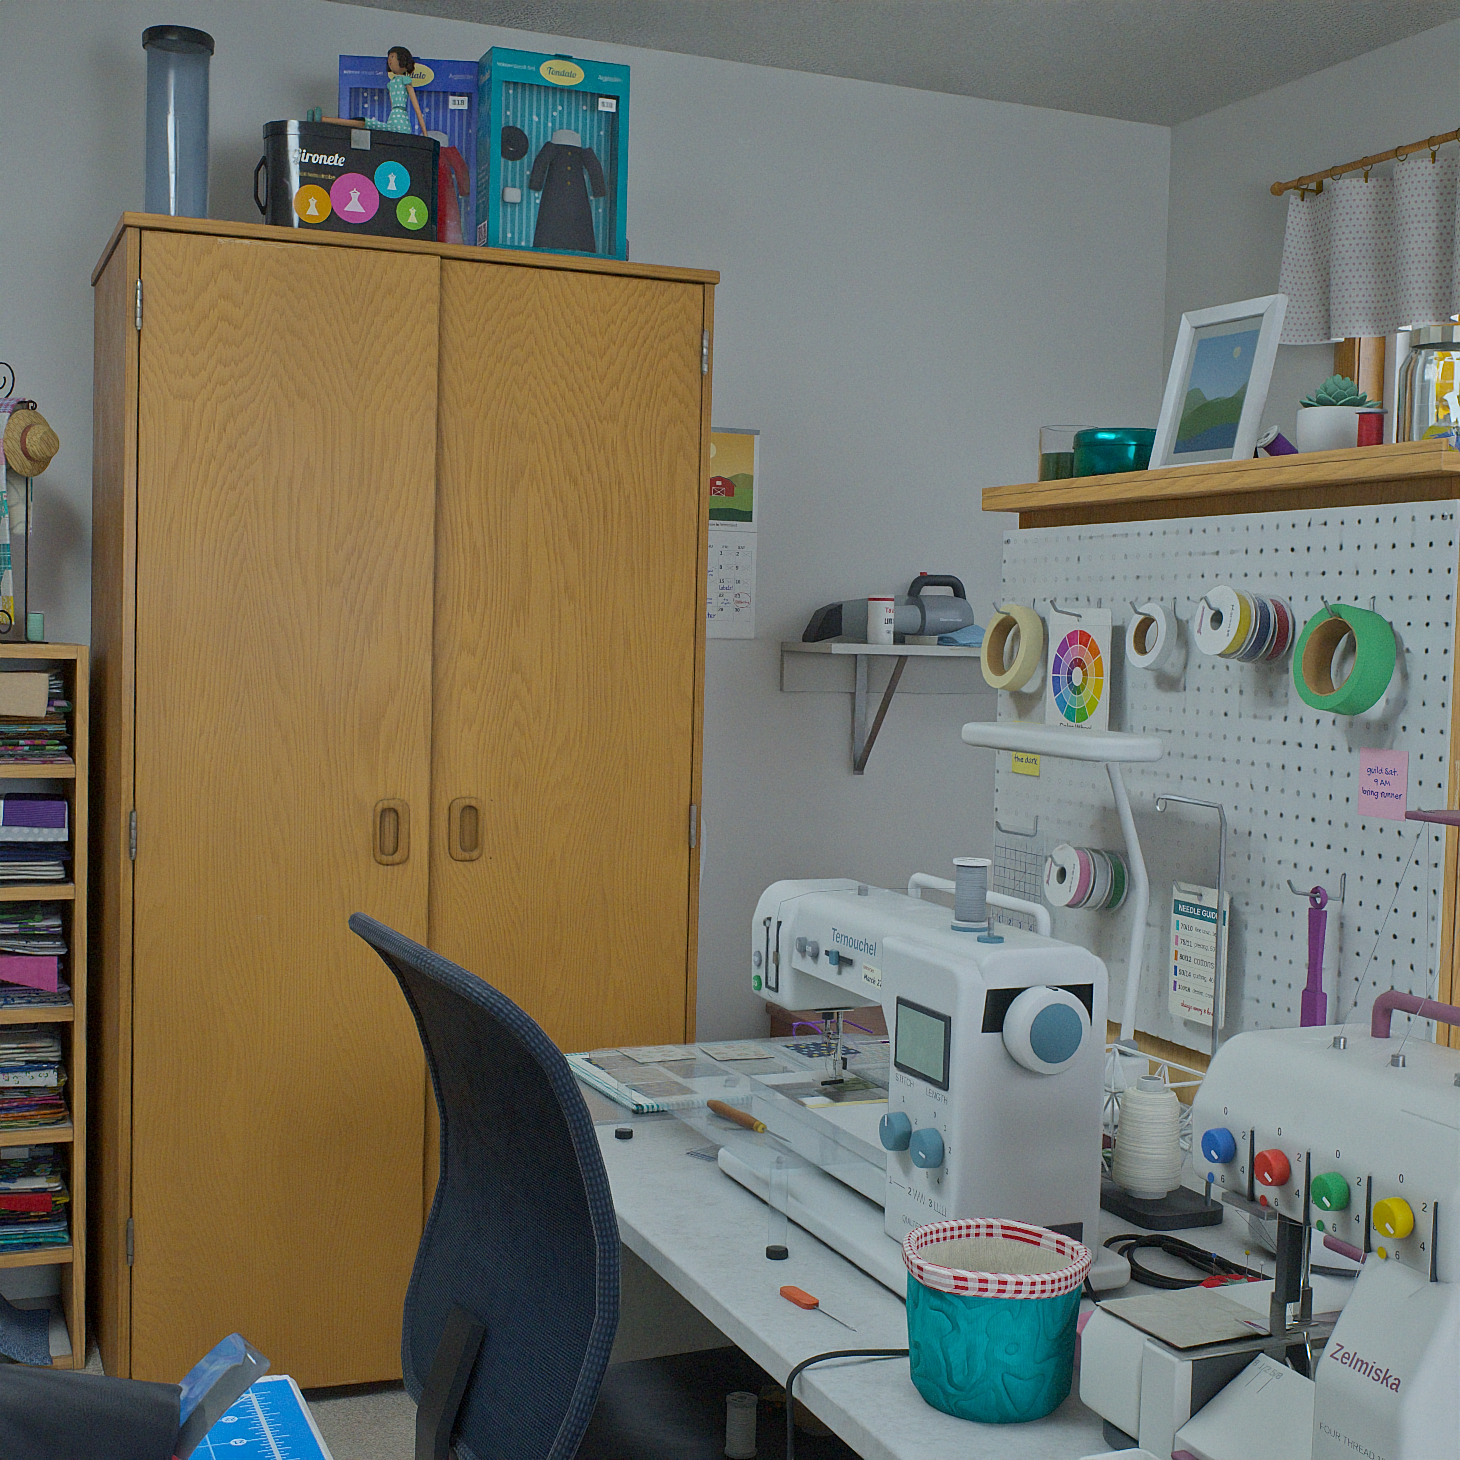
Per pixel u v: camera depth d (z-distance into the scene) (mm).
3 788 3438
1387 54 3691
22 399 3176
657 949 3310
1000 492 2513
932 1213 1550
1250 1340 1217
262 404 2992
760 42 3792
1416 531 1852
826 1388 1365
